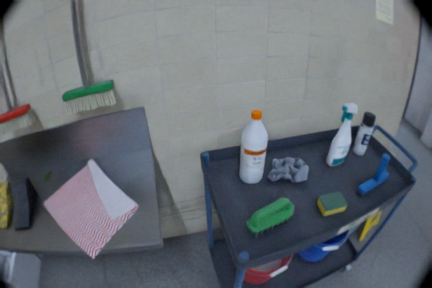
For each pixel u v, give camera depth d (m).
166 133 0.992
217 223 1.476
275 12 0.778
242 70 0.906
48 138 0.824
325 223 0.629
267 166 0.862
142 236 0.637
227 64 0.876
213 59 0.852
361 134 0.844
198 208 1.336
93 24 0.641
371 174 0.786
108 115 0.858
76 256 1.255
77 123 0.834
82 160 0.938
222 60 0.861
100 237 0.620
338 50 0.938
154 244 0.618
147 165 0.906
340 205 0.642
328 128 1.228
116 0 0.614
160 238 0.634
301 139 0.944
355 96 1.142
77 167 0.898
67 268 1.160
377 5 0.795
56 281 1.051
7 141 0.747
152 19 0.698
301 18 0.810
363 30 0.888
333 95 1.096
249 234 0.625
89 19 0.623
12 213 0.642
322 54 0.936
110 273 1.191
